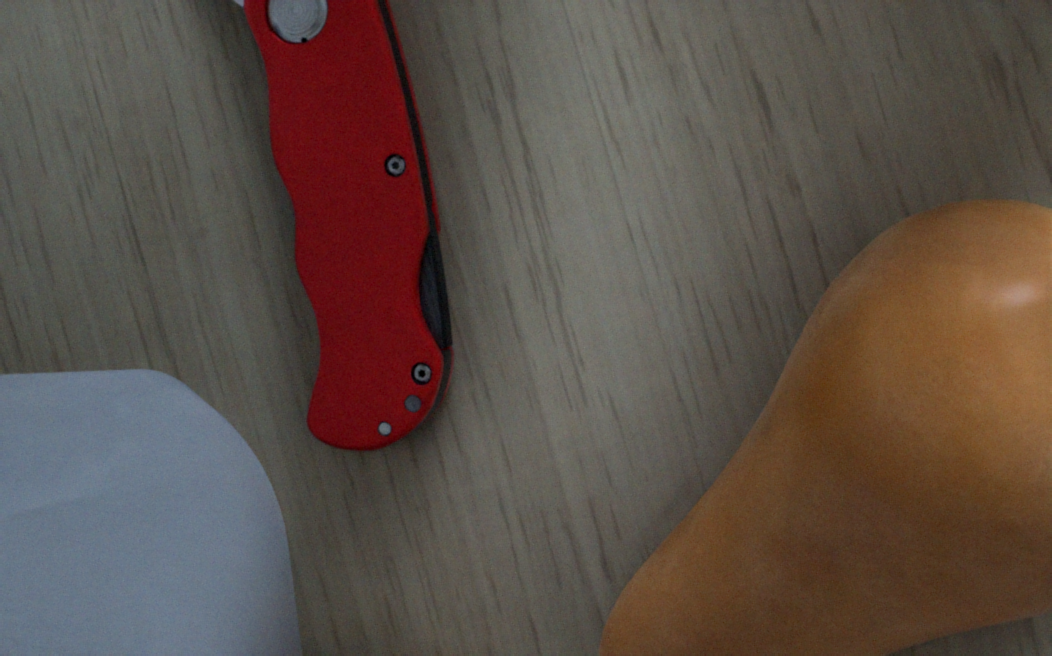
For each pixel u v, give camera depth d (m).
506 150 0.309
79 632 0.059
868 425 0.241
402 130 0.300
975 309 0.235
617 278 0.307
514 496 0.315
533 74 0.306
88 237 0.328
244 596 0.066
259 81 0.317
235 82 0.318
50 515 0.072
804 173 0.297
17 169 0.330
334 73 0.301
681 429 0.307
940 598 0.246
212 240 0.323
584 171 0.306
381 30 0.299
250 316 0.323
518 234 0.310
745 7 0.296
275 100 0.304
